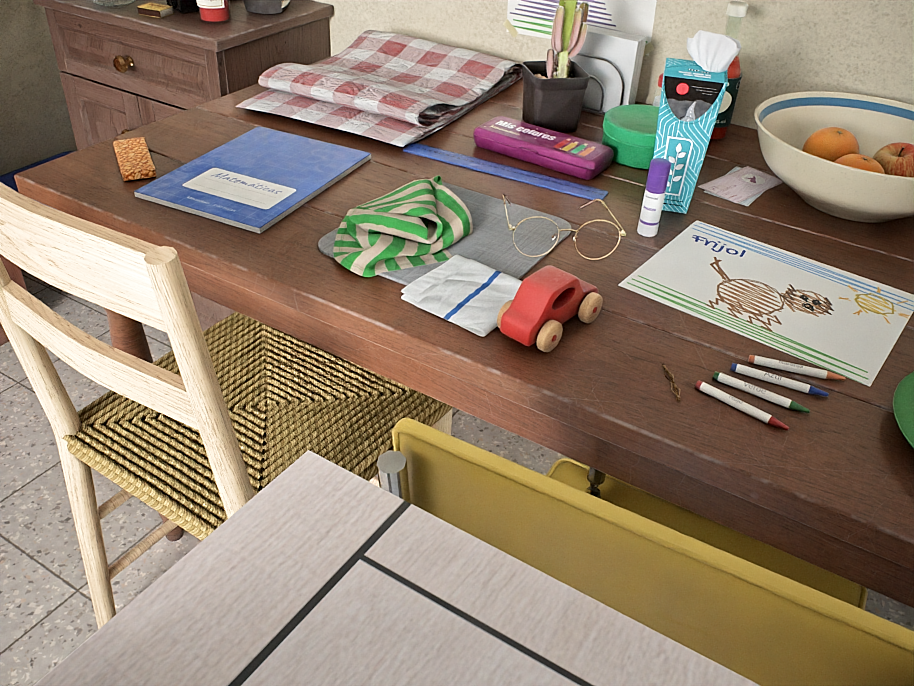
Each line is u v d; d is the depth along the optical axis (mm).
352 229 992
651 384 785
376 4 1646
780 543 780
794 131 1208
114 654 398
